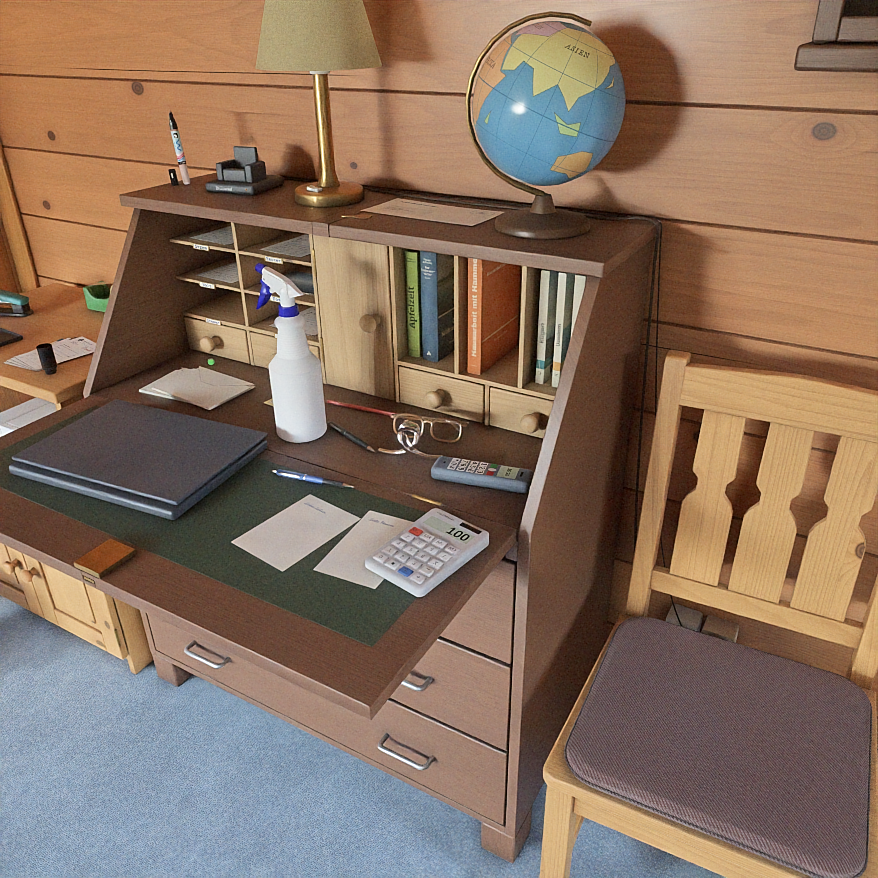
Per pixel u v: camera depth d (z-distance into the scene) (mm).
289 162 1581
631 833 1096
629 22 1156
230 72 1559
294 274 1583
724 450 1208
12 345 1683
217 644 911
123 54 1681
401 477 1201
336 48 1202
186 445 1237
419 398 1396
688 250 1255
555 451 1074
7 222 2134
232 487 1180
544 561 1151
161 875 1422
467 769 1375
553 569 1203
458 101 1343
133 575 999
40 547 1054
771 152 1135
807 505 1337
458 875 1416
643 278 1265
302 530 1080
